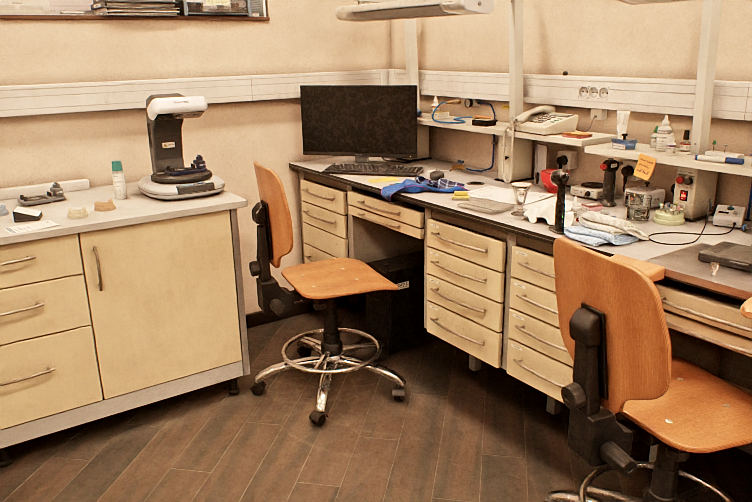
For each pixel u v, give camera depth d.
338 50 3.364
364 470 2.268
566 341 1.666
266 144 3.261
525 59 2.793
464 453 2.352
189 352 2.587
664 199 2.382
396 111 3.074
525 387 2.793
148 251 2.403
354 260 2.924
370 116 3.113
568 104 2.580
